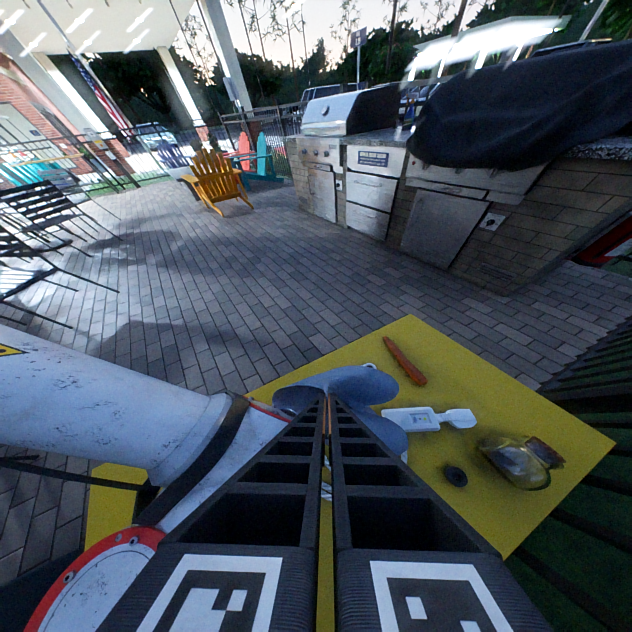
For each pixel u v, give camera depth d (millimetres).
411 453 355
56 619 145
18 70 8342
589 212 869
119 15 6813
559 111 758
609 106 745
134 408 176
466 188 1153
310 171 2208
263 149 3650
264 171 3866
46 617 146
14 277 1422
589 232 943
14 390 141
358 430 87
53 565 546
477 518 294
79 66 4454
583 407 580
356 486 52
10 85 6245
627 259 1352
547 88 816
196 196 3765
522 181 950
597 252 1113
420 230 1566
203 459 182
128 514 334
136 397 182
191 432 191
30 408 143
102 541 170
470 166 1014
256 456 65
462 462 340
